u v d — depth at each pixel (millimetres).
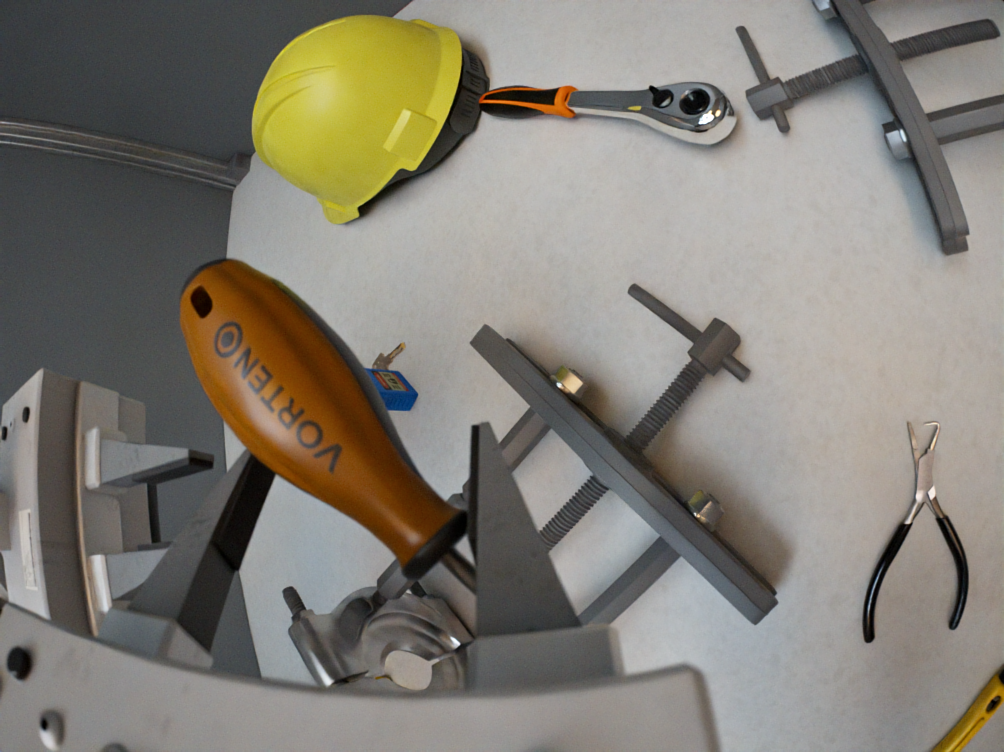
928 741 156
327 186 453
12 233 479
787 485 265
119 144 631
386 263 511
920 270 214
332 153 408
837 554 238
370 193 469
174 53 506
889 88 171
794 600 251
